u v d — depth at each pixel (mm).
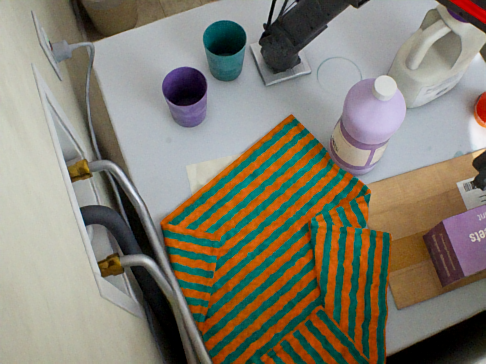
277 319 869
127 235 815
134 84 1008
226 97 1000
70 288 462
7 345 271
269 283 888
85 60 1780
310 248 907
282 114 990
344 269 884
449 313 877
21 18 717
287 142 967
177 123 983
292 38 882
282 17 869
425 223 923
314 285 887
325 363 836
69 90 1012
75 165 819
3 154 406
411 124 987
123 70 1017
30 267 370
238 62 957
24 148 484
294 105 996
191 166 956
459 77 963
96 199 858
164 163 958
